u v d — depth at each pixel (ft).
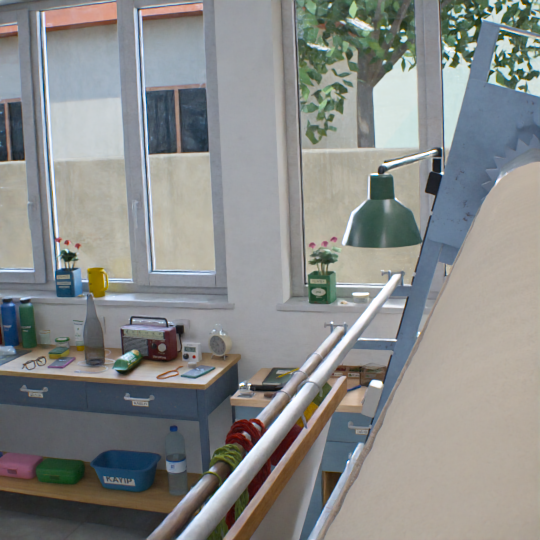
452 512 0.605
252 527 3.178
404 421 0.973
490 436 0.711
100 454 12.604
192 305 12.359
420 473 0.728
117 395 11.394
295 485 4.157
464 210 6.171
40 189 13.349
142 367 11.798
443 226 6.239
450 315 1.414
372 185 4.504
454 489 0.644
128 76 12.466
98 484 12.452
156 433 12.995
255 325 12.167
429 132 11.328
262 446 3.245
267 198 11.760
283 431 3.447
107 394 11.439
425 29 11.078
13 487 12.372
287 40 11.735
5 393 11.965
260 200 11.796
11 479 12.669
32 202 13.279
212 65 12.052
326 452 10.777
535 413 0.717
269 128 11.564
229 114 11.695
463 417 0.804
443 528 0.585
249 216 11.887
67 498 12.060
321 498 10.921
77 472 12.492
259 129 11.609
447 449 0.739
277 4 11.518
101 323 12.884
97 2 12.489
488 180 6.077
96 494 12.101
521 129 5.870
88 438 13.395
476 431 0.735
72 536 12.293
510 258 1.570
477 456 0.680
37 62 12.954
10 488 12.353
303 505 4.707
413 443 0.831
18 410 13.714
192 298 12.590
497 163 5.919
